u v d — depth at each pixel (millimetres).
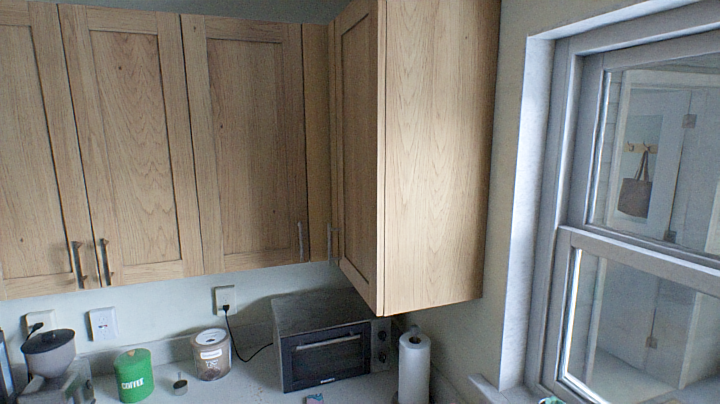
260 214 1163
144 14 960
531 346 927
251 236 1166
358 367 1316
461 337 1094
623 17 629
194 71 1022
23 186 948
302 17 1375
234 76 1064
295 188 1177
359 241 995
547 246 857
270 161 1143
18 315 1253
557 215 830
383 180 823
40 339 1080
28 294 991
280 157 1150
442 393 1186
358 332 1288
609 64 735
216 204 1107
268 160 1140
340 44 1010
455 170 879
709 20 541
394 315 1577
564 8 685
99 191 1000
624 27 657
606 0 609
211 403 1223
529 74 790
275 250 1194
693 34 600
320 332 1235
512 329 915
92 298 1318
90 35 936
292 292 1567
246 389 1287
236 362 1434
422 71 803
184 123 1038
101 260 1033
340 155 1089
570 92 777
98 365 1348
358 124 935
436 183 868
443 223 896
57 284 1009
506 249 881
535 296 903
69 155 963
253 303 1519
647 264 658
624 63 707
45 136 944
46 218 978
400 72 787
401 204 848
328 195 1215
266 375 1359
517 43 801
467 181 896
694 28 564
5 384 1083
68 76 936
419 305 918
